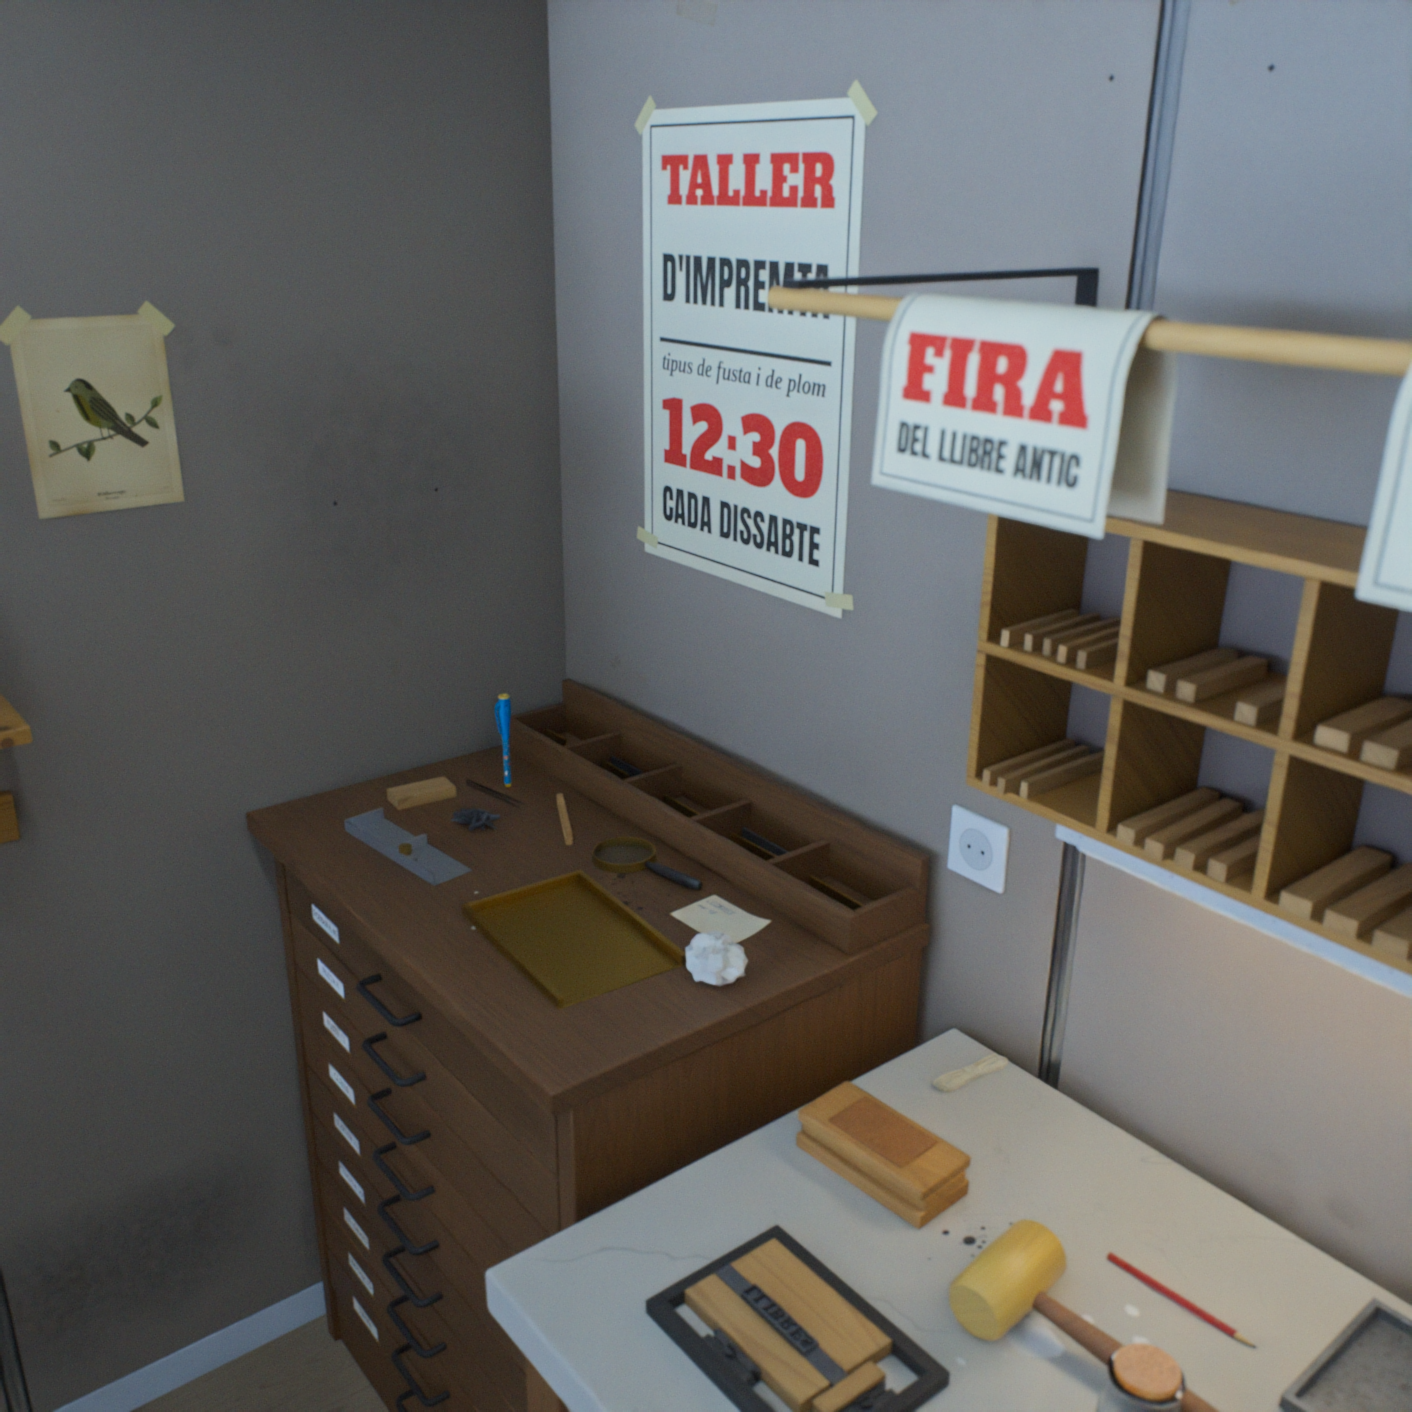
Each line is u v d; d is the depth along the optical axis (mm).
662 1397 1156
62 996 1892
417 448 1989
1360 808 1202
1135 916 1442
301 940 1973
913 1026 1725
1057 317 896
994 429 936
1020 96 1339
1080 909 1500
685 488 1902
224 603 1875
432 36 1830
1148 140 1250
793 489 1724
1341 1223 1324
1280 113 1142
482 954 1594
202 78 1669
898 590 1617
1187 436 1274
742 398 1765
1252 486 1234
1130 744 1232
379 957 1735
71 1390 2078
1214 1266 1303
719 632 1914
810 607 1747
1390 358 738
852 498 1646
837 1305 1232
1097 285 1316
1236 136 1176
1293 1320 1241
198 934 1993
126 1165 2027
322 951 1908
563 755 2036
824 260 1595
